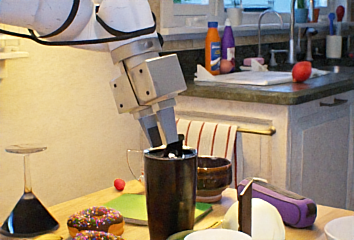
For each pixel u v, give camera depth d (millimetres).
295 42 3152
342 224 1019
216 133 2109
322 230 1170
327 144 2302
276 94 2017
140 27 932
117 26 929
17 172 1958
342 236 1013
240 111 2127
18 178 1963
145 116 978
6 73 1870
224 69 2577
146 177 1050
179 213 1040
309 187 2211
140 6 939
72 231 1110
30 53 1953
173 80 913
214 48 2497
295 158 2095
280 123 2042
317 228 1181
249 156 2128
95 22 990
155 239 1061
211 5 2852
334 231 1004
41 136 2023
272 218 995
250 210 866
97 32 985
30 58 1955
